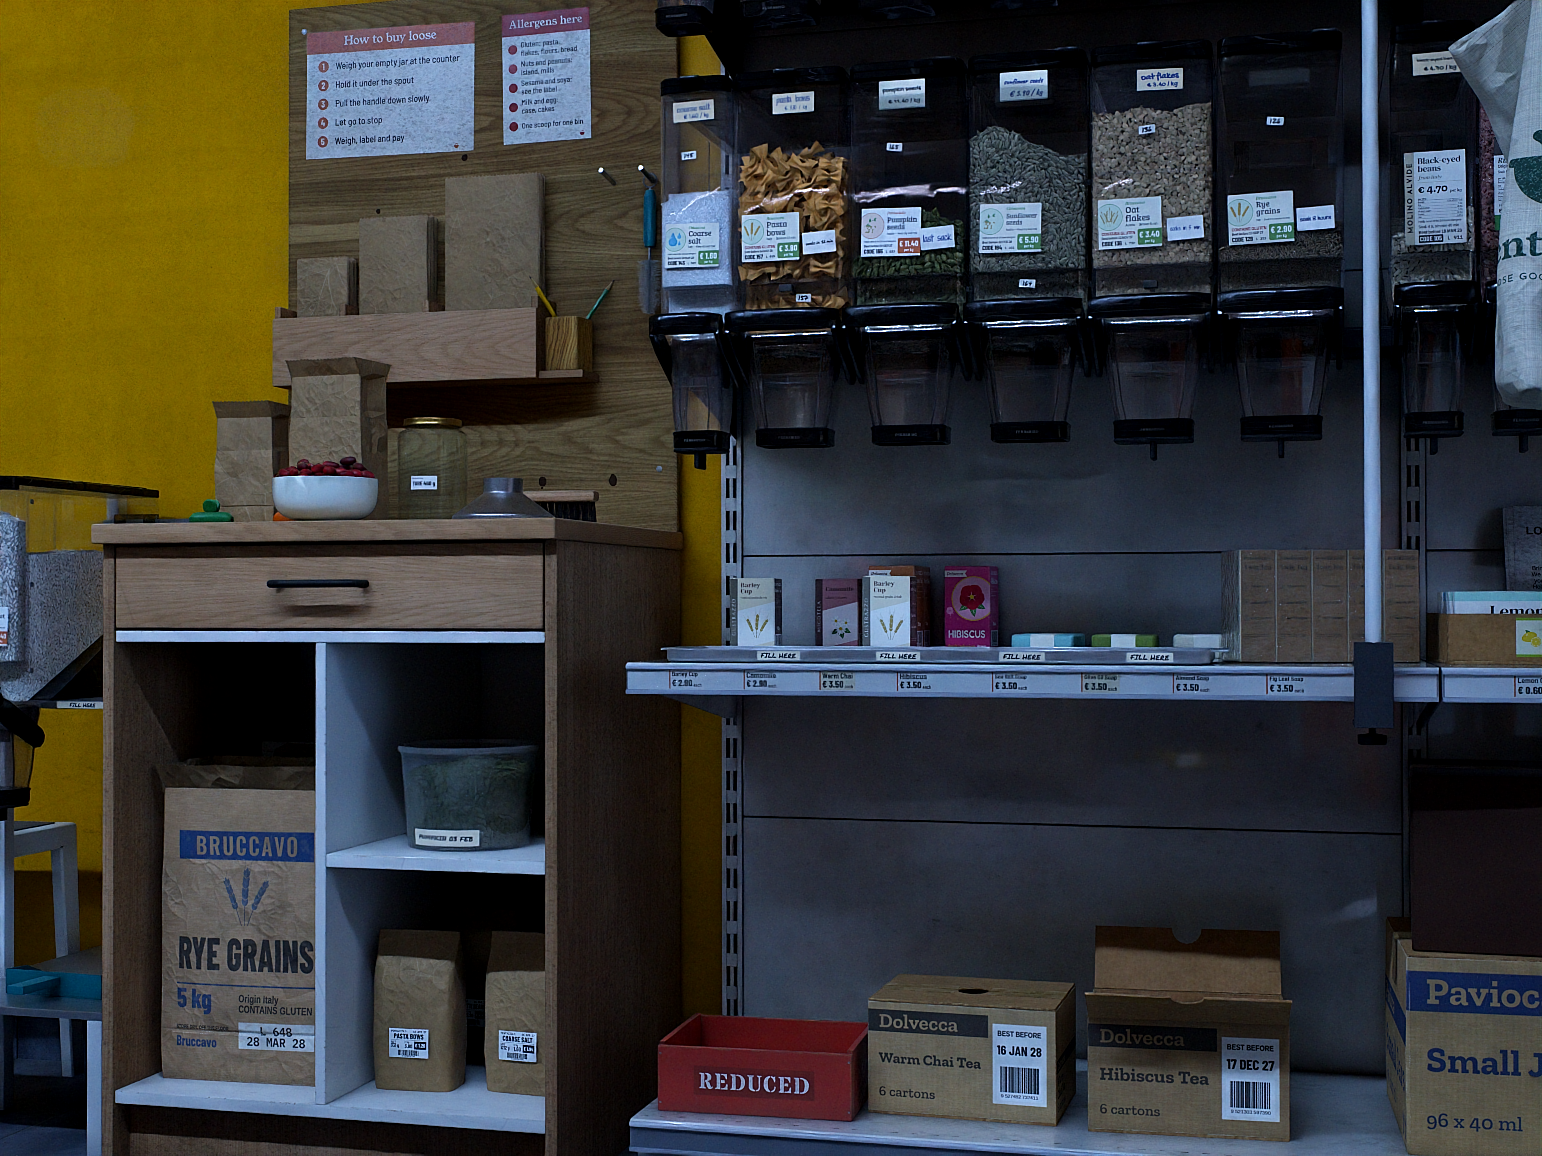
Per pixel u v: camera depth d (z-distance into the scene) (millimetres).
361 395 2909
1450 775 2364
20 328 3400
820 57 2970
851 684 2434
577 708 2626
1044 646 2699
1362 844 2755
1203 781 2812
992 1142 2404
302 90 3235
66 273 3377
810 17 2528
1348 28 2773
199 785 2780
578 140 3109
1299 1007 2774
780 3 2479
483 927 2932
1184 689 2330
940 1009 2520
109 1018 2718
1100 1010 2425
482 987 2906
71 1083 3198
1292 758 2781
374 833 2782
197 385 3310
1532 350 2006
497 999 2703
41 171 3392
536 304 3038
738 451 2992
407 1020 2709
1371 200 2260
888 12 2501
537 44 3128
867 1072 2611
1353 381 2766
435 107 3172
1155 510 2834
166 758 2849
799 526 2970
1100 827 2849
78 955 3190
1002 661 2415
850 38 2958
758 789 2982
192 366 3313
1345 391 2769
